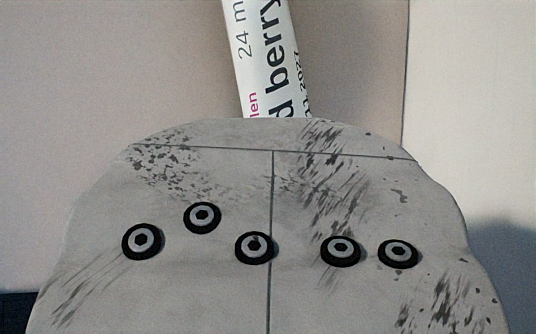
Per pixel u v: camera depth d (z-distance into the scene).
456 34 0.247
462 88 0.243
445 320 0.095
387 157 0.134
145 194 0.121
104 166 0.218
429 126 0.263
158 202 0.119
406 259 0.106
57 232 0.212
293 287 0.100
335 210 0.117
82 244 0.111
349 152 0.135
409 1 0.279
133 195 0.121
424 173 0.131
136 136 0.222
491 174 0.227
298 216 0.116
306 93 0.241
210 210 0.116
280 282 0.101
